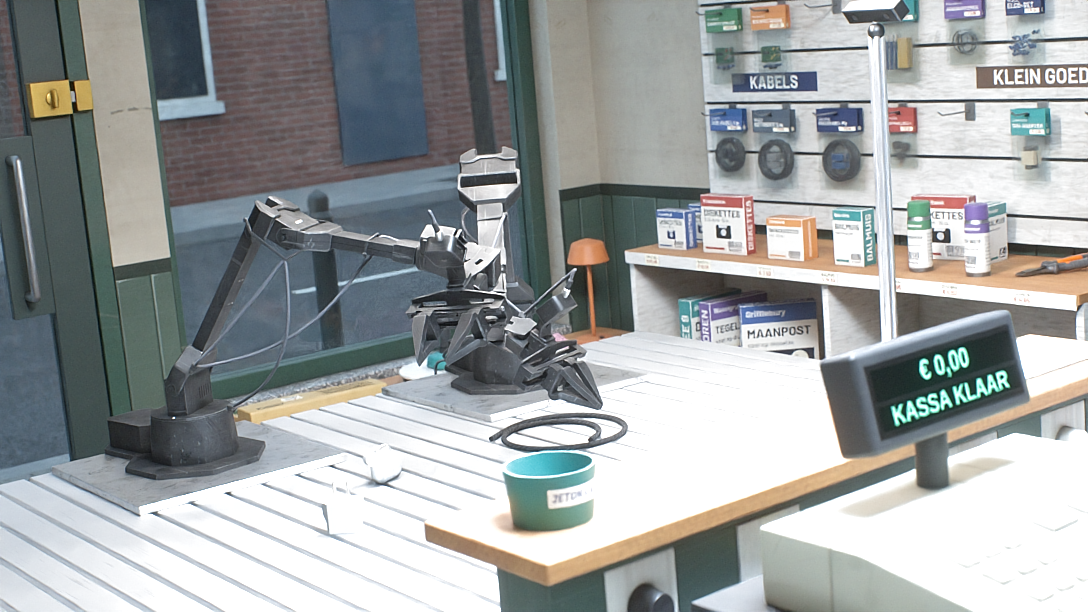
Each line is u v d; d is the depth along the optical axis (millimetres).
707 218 4115
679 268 4122
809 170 4158
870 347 1328
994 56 3661
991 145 3709
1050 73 3555
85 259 3900
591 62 4805
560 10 4720
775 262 3899
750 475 1526
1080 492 1350
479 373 2875
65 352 3890
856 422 1300
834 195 4107
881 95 2650
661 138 4625
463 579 1946
